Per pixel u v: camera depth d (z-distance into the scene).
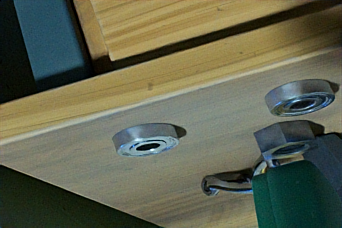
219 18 0.412
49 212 0.565
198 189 0.557
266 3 0.408
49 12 0.459
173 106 0.393
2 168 0.527
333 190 0.150
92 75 0.441
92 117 0.388
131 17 0.428
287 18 0.400
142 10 0.428
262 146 0.452
